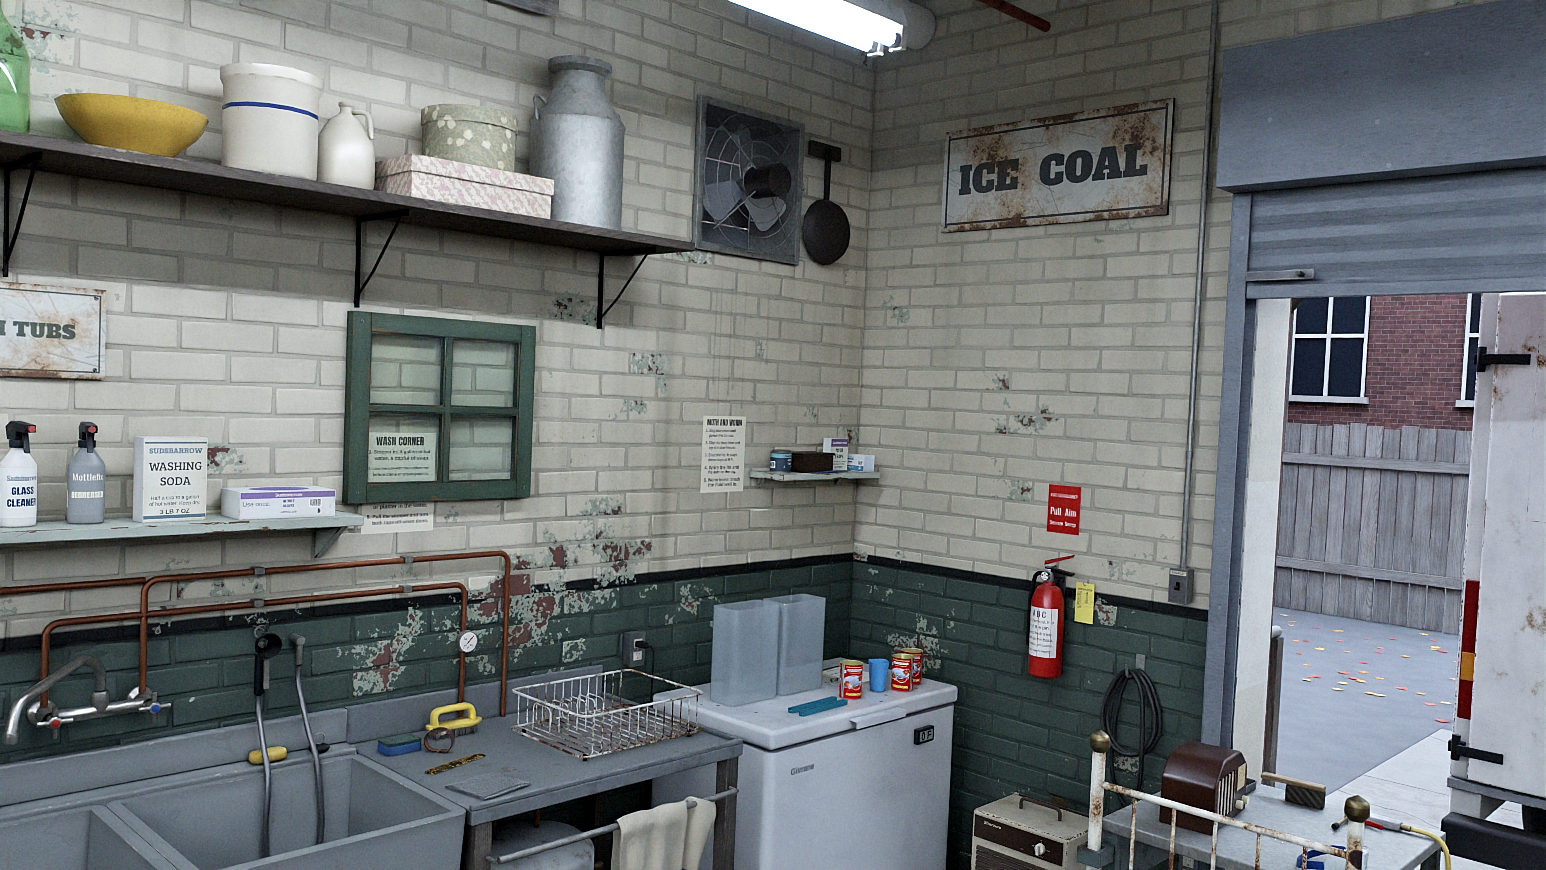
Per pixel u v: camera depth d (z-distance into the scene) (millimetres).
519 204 3061
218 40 2784
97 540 2660
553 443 3532
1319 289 3247
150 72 2682
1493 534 4076
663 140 3765
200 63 2760
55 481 2596
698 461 3949
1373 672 8565
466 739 3190
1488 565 4087
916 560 4342
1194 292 3598
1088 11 3854
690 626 3969
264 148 2627
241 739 2886
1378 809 5539
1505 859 4042
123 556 2703
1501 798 4101
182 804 2707
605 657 3720
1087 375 3850
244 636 2907
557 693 3570
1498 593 4066
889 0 4093
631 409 3734
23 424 2441
